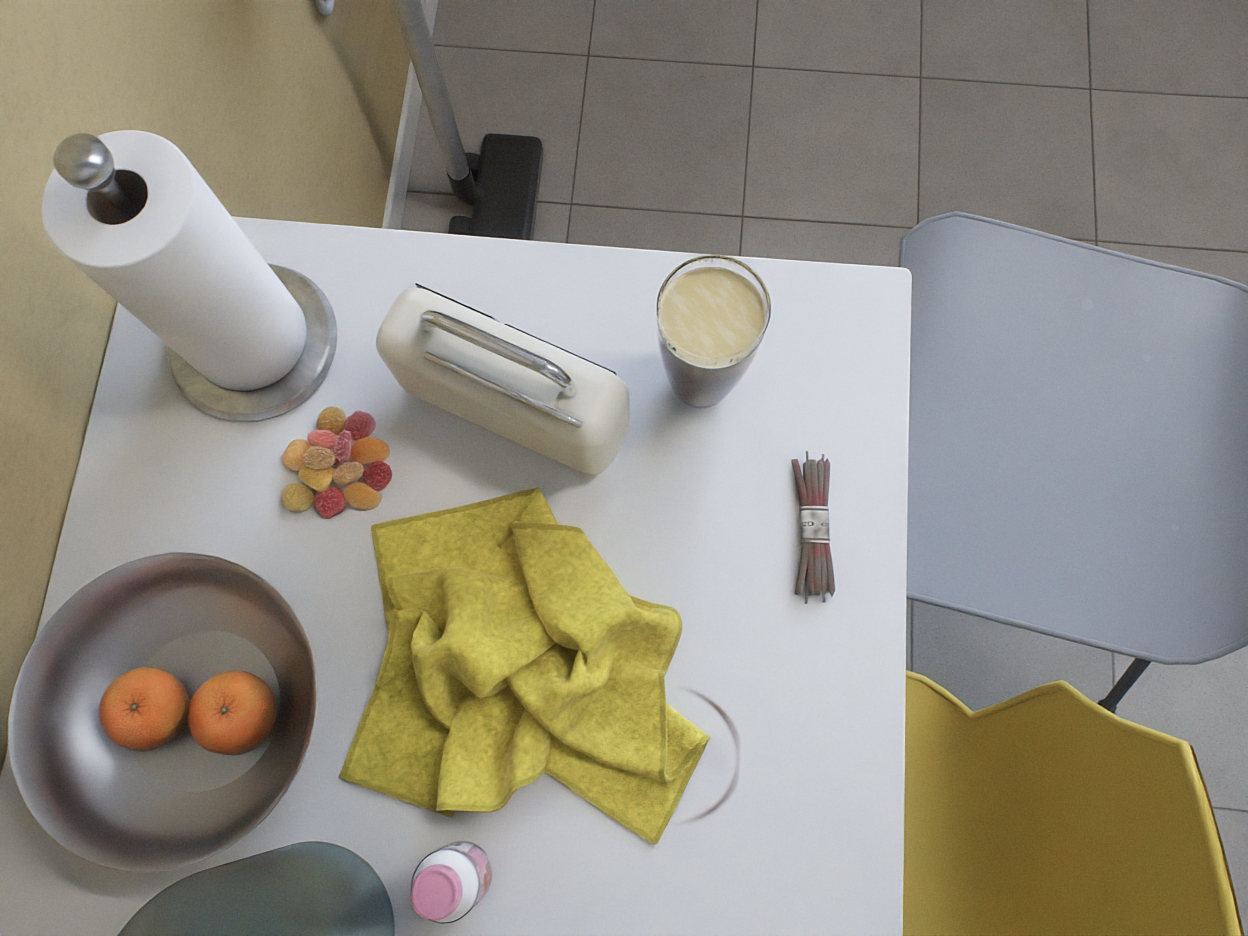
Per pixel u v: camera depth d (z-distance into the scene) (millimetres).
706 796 760
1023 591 1069
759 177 1737
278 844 756
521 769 732
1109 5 1818
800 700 778
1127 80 1776
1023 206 1712
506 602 785
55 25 770
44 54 759
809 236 1705
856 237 1703
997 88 1776
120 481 835
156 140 650
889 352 854
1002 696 1494
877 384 847
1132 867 774
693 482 826
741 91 1784
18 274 749
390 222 1660
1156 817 744
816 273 876
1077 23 1809
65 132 791
